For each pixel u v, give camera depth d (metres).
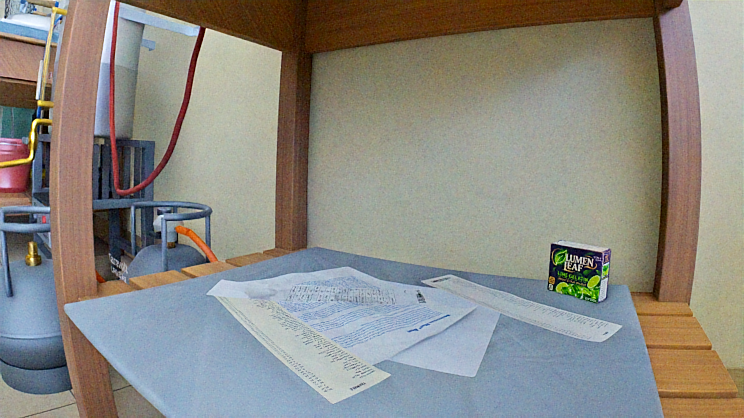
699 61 0.469
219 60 1.039
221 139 1.001
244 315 0.396
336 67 0.818
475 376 0.285
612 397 0.224
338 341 0.352
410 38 0.688
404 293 0.498
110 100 0.791
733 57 0.439
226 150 0.986
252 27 0.695
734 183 0.427
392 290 0.510
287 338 0.351
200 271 0.569
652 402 0.205
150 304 0.388
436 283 0.543
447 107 0.683
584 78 0.565
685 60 0.429
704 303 0.426
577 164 0.560
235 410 0.224
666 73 0.443
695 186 0.410
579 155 0.560
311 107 0.844
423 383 0.278
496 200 0.623
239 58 0.991
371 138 0.758
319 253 0.705
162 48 1.233
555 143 0.581
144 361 0.265
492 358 0.315
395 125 0.734
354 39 0.739
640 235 0.497
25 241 1.170
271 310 0.418
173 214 0.702
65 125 0.390
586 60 0.565
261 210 0.900
